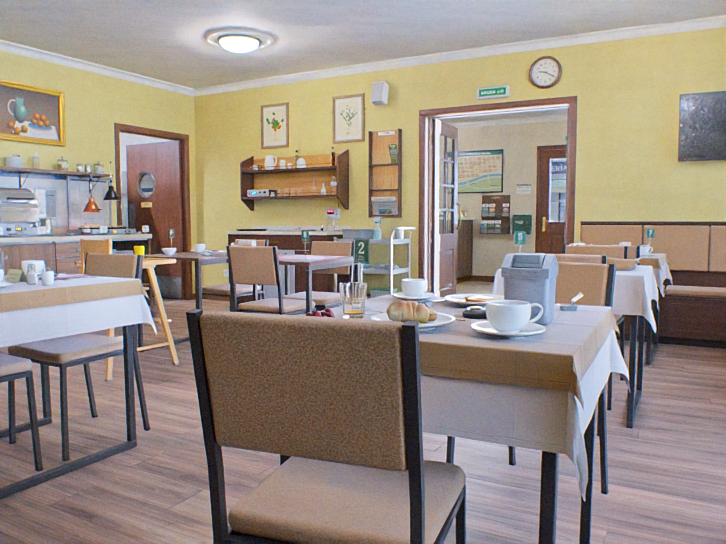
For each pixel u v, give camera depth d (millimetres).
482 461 2524
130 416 2648
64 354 2501
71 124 6226
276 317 972
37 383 3736
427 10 4819
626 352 4626
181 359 4419
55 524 1976
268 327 970
